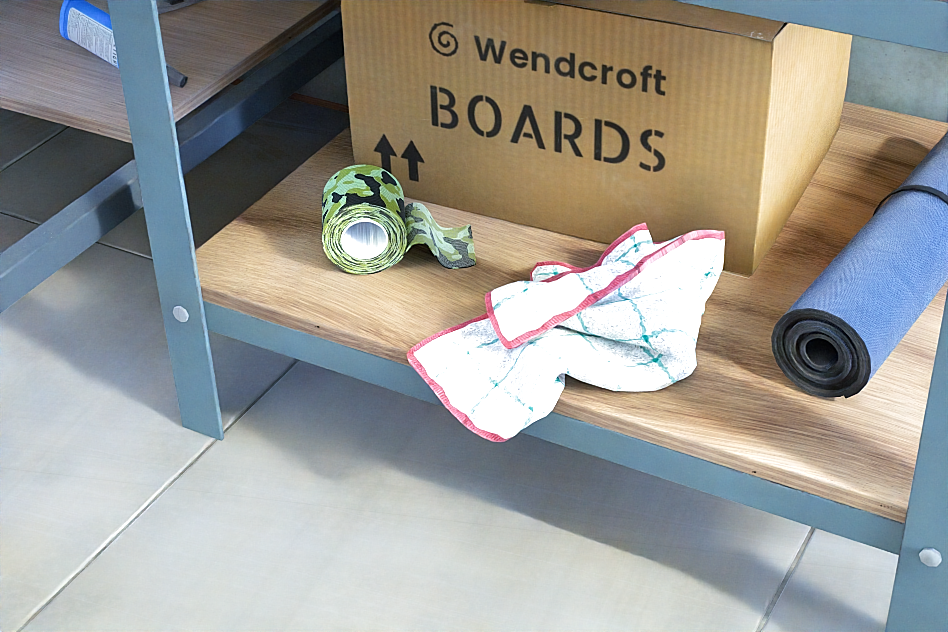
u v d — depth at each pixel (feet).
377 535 3.360
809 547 3.297
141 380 3.823
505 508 3.417
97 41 3.829
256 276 3.412
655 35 3.134
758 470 2.889
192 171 4.639
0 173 4.662
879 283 2.990
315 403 3.732
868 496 2.795
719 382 3.068
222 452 3.596
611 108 3.271
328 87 4.856
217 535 3.373
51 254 3.354
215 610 3.194
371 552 3.318
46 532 3.395
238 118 3.837
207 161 4.685
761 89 3.097
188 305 3.419
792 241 3.468
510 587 3.224
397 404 3.720
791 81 3.232
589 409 3.016
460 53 3.365
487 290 3.345
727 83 3.122
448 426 3.649
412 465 3.541
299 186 3.717
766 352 3.142
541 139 3.392
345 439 3.621
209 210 4.457
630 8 3.162
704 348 3.158
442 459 3.555
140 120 3.177
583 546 3.315
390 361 3.220
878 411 2.983
